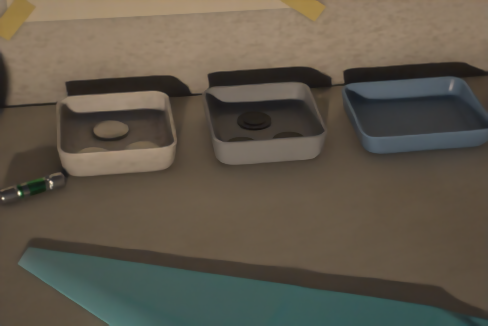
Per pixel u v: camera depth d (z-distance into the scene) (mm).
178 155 943
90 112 980
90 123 978
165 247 832
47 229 850
